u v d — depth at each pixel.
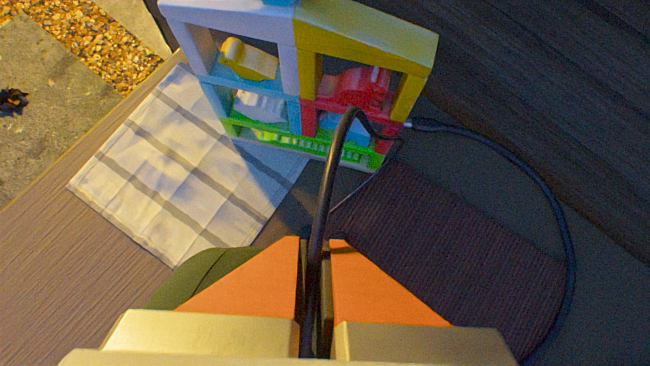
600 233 0.385
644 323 0.367
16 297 0.339
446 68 0.391
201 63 0.254
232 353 0.060
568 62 0.293
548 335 0.350
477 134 0.393
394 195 0.377
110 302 0.342
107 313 0.340
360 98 0.255
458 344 0.066
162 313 0.066
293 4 0.194
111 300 0.343
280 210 0.371
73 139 1.104
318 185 0.379
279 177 0.377
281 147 0.372
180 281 0.263
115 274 0.348
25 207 0.357
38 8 1.196
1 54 1.150
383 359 0.062
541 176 0.418
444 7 0.328
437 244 0.368
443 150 0.395
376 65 0.213
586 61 0.284
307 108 0.281
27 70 1.143
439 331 0.068
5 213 0.354
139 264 0.351
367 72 0.248
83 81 1.146
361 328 0.067
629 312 0.369
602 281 0.374
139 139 0.377
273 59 0.264
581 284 0.372
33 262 0.346
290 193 0.375
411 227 0.371
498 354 0.065
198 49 0.242
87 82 1.146
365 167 0.370
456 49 0.353
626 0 0.240
